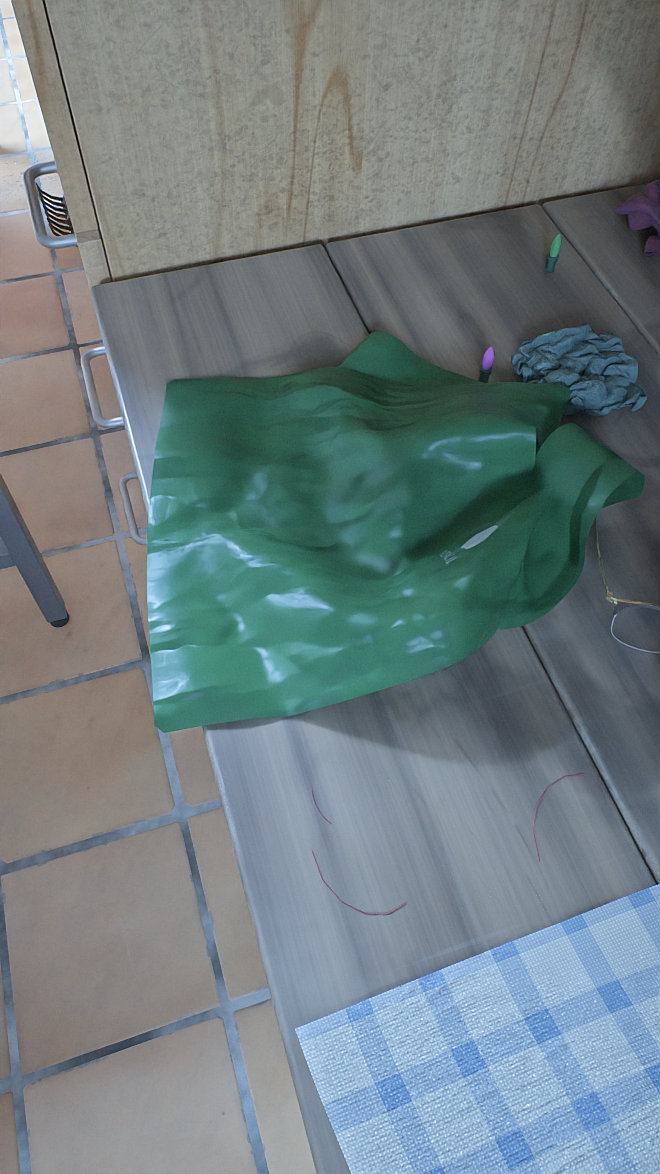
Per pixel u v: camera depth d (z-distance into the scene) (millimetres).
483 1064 336
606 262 633
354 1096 329
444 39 564
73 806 1160
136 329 583
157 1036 1006
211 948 1062
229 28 517
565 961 358
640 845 390
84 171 564
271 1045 1001
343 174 623
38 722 1230
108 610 1339
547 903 372
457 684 432
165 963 1050
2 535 1101
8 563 1152
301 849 384
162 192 590
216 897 1095
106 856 1123
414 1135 322
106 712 1240
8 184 2002
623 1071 336
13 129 2141
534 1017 346
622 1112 328
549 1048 340
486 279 620
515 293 611
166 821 1151
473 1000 349
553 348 561
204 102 549
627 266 631
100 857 1122
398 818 393
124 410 540
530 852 385
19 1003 1023
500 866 381
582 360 549
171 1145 945
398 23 546
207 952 1058
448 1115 326
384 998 349
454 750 412
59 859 1120
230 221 626
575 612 458
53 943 1061
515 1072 335
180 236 623
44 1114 959
